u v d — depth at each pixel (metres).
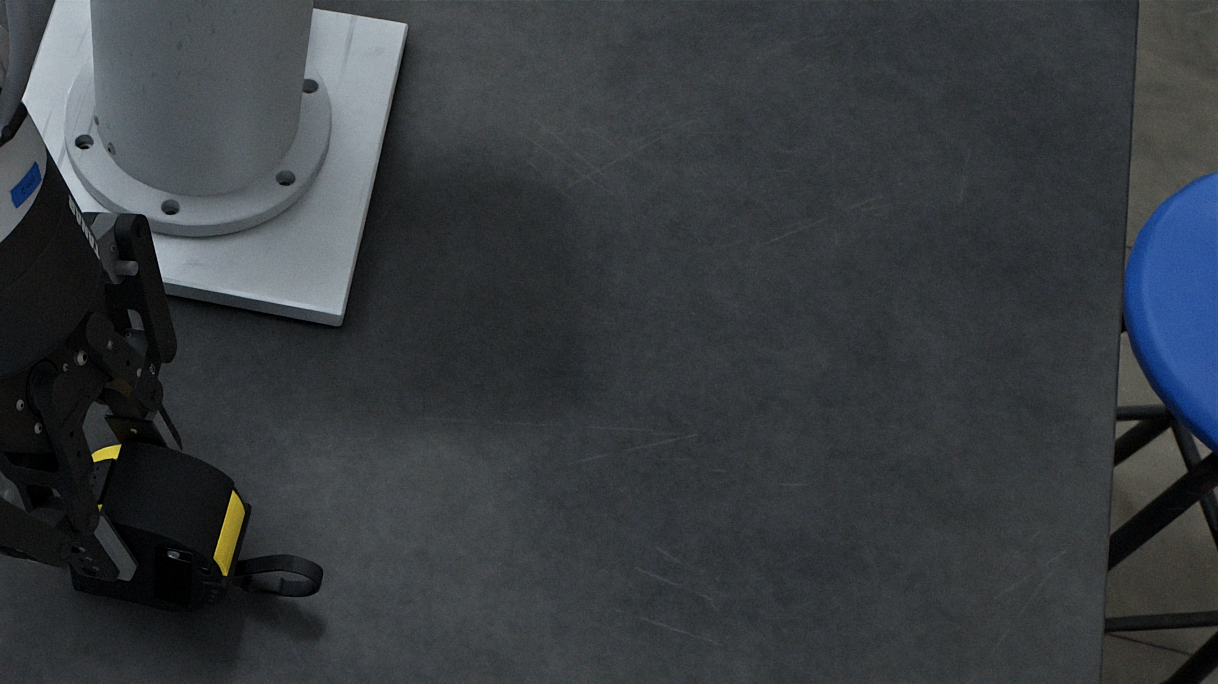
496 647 0.591
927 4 0.713
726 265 0.658
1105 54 0.698
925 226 0.663
